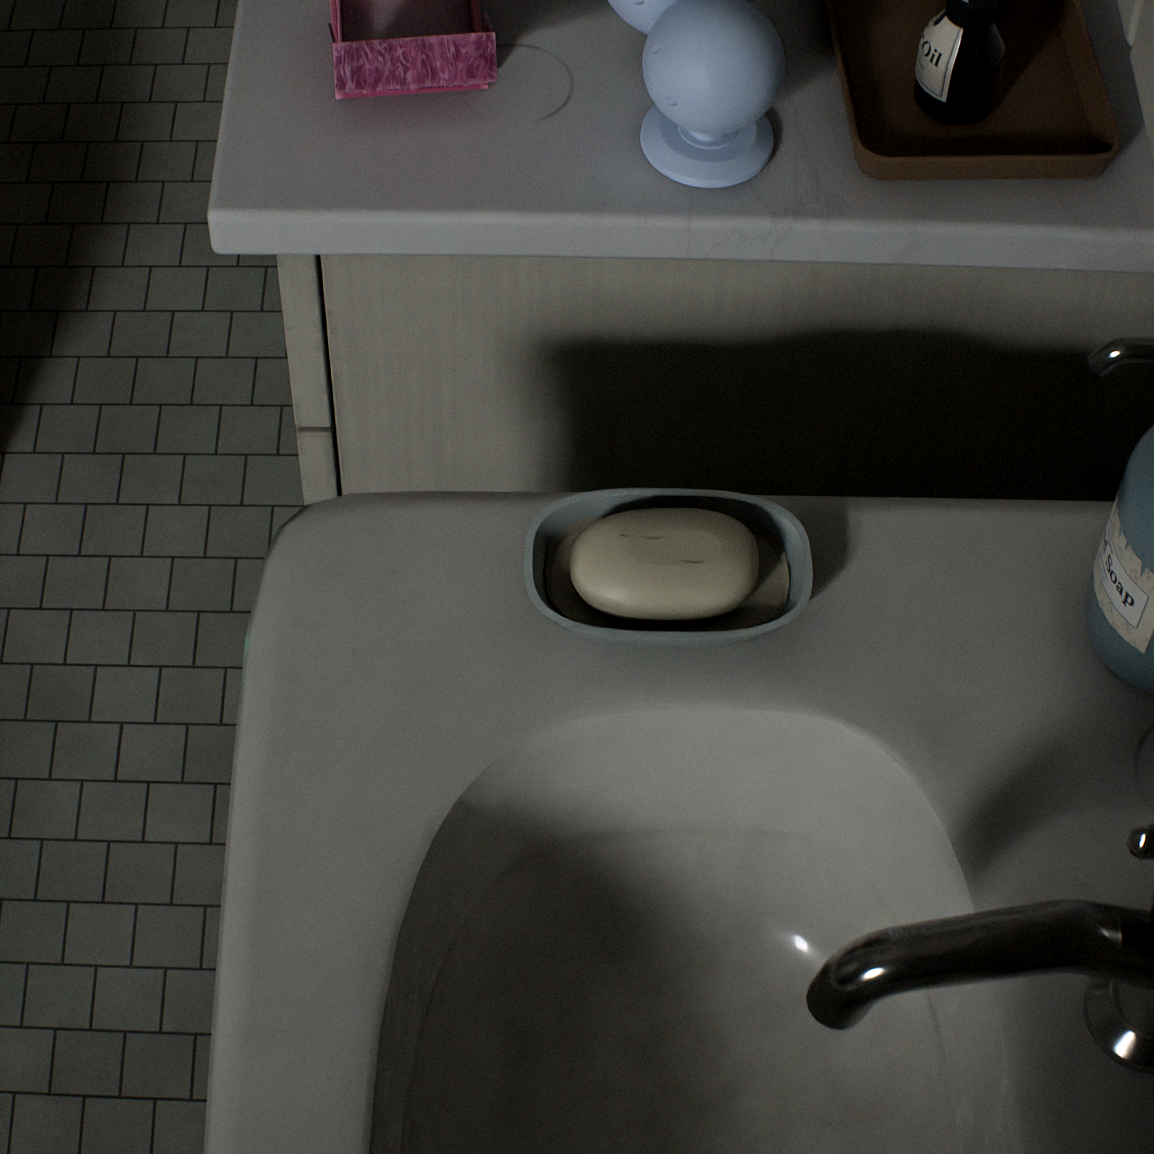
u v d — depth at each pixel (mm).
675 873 965
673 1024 968
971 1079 861
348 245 1025
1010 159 1017
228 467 1994
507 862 930
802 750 909
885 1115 939
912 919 916
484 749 881
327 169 1025
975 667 905
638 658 903
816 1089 954
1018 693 899
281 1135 793
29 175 2177
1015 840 863
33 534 1951
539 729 888
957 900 868
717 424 1164
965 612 918
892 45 1073
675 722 901
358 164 1027
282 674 895
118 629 1902
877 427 1166
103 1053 1699
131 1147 1659
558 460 1188
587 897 967
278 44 1069
